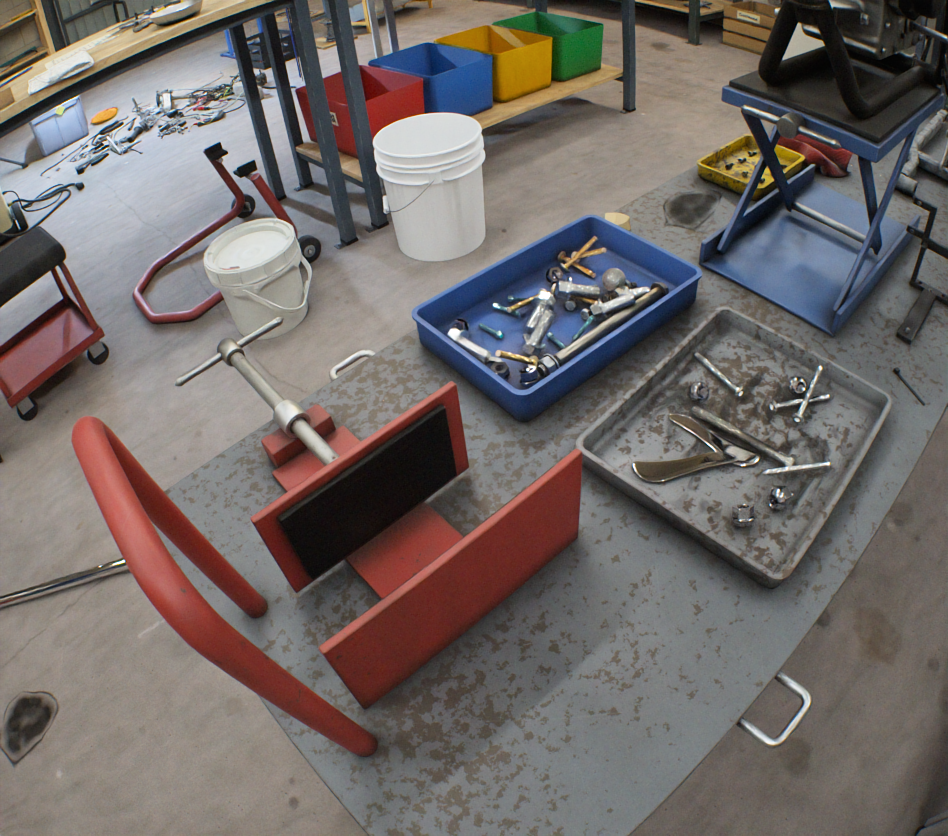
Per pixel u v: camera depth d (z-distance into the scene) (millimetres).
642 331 813
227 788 967
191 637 301
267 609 618
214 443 1542
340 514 594
